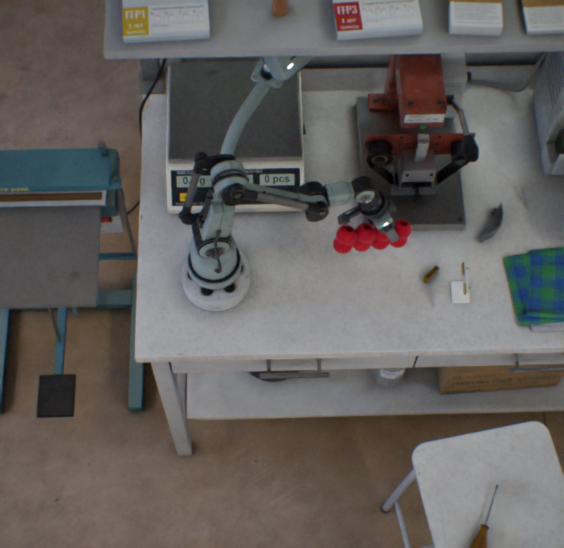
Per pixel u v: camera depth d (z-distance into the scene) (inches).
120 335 122.37
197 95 91.41
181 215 80.95
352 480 115.51
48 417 118.09
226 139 81.46
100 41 140.05
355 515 113.90
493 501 90.83
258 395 111.22
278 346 86.10
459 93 89.99
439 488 91.25
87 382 119.89
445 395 111.49
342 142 94.45
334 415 110.65
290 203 75.04
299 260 89.42
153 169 93.01
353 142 94.46
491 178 93.07
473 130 95.16
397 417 118.61
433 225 89.87
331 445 117.15
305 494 114.79
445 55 88.95
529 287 88.10
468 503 90.73
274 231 90.56
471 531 89.72
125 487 114.86
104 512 113.68
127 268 126.01
